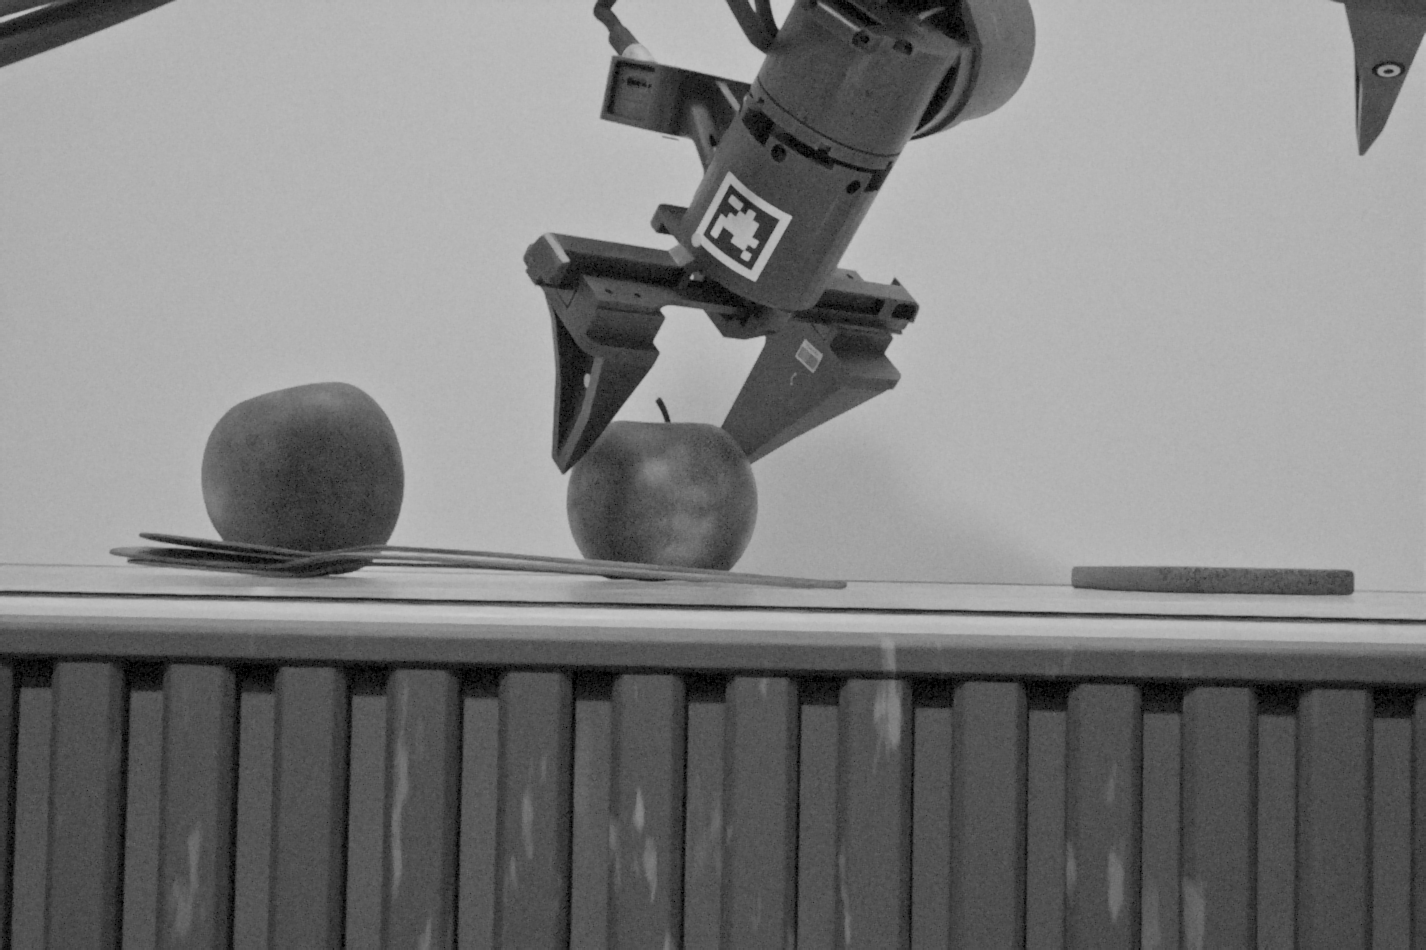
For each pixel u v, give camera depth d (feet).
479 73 3.973
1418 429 3.875
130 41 4.002
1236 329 3.897
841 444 3.913
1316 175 3.905
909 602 0.995
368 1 3.988
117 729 0.731
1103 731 0.715
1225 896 0.711
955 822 0.718
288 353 3.960
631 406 3.931
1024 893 0.717
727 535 2.415
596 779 0.731
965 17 2.254
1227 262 3.903
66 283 3.983
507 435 3.937
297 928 0.722
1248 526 3.878
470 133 3.968
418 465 3.941
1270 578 2.229
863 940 0.715
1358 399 3.882
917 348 3.917
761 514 3.912
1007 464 3.900
